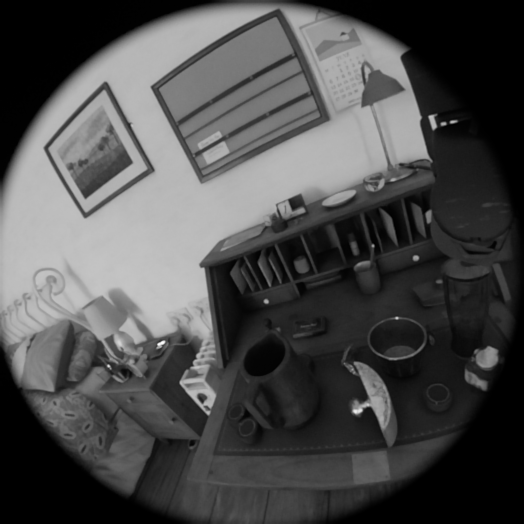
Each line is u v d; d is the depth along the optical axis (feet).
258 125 2.575
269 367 1.670
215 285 2.647
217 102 2.527
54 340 3.954
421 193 2.507
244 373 1.373
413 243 2.286
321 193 2.847
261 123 2.559
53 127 2.998
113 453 3.846
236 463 1.429
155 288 4.080
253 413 1.240
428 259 2.308
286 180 2.851
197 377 3.107
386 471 1.031
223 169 2.866
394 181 2.127
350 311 2.246
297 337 2.234
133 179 3.162
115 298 4.410
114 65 2.492
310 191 2.860
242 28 2.104
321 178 2.766
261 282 2.907
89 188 3.361
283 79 2.308
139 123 2.815
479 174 0.321
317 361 1.906
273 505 2.882
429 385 1.251
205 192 3.106
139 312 4.458
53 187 3.494
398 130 2.362
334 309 2.377
